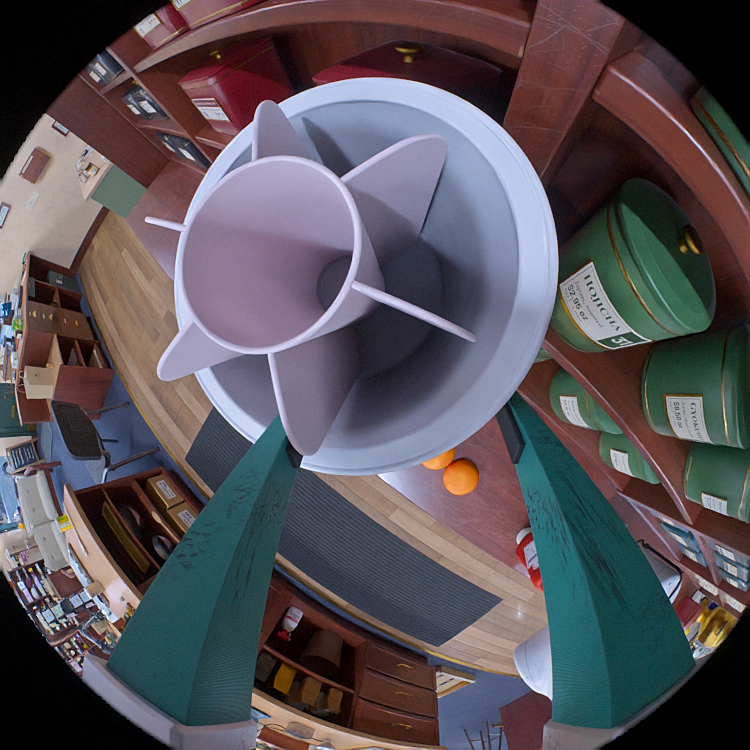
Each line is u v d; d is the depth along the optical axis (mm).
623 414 249
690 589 396
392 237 136
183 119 267
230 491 57
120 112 276
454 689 1234
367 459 98
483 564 1354
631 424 247
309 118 79
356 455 100
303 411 81
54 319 1132
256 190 66
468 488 492
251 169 54
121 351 1617
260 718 473
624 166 154
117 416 1598
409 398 125
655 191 107
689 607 314
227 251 79
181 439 1529
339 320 78
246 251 91
